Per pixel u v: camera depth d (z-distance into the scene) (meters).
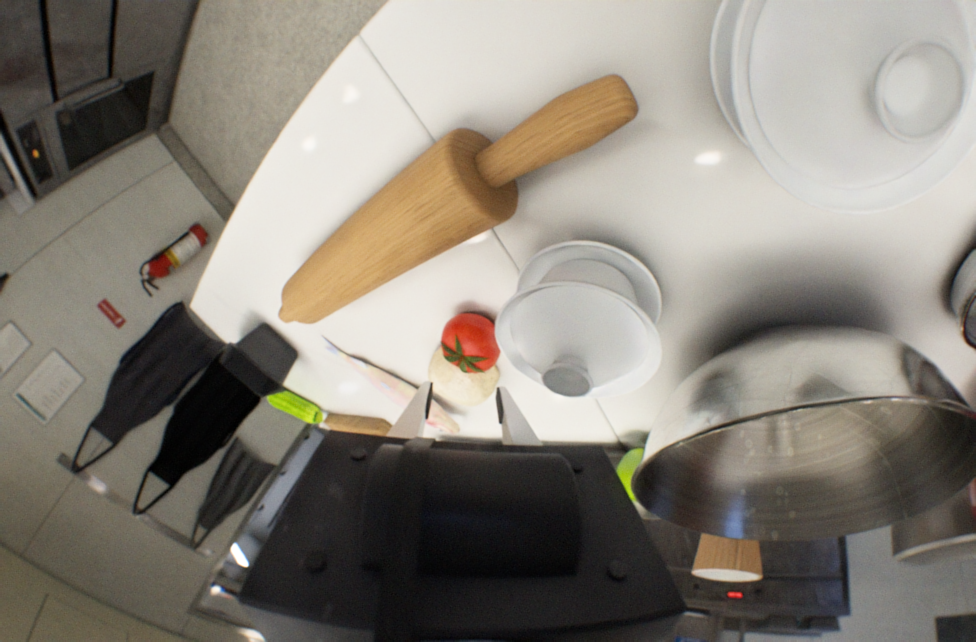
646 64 0.132
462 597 0.071
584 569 0.081
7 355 0.747
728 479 0.265
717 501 0.258
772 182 0.143
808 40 0.057
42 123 0.632
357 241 0.217
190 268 1.534
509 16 0.137
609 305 0.172
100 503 0.969
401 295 0.337
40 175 0.792
